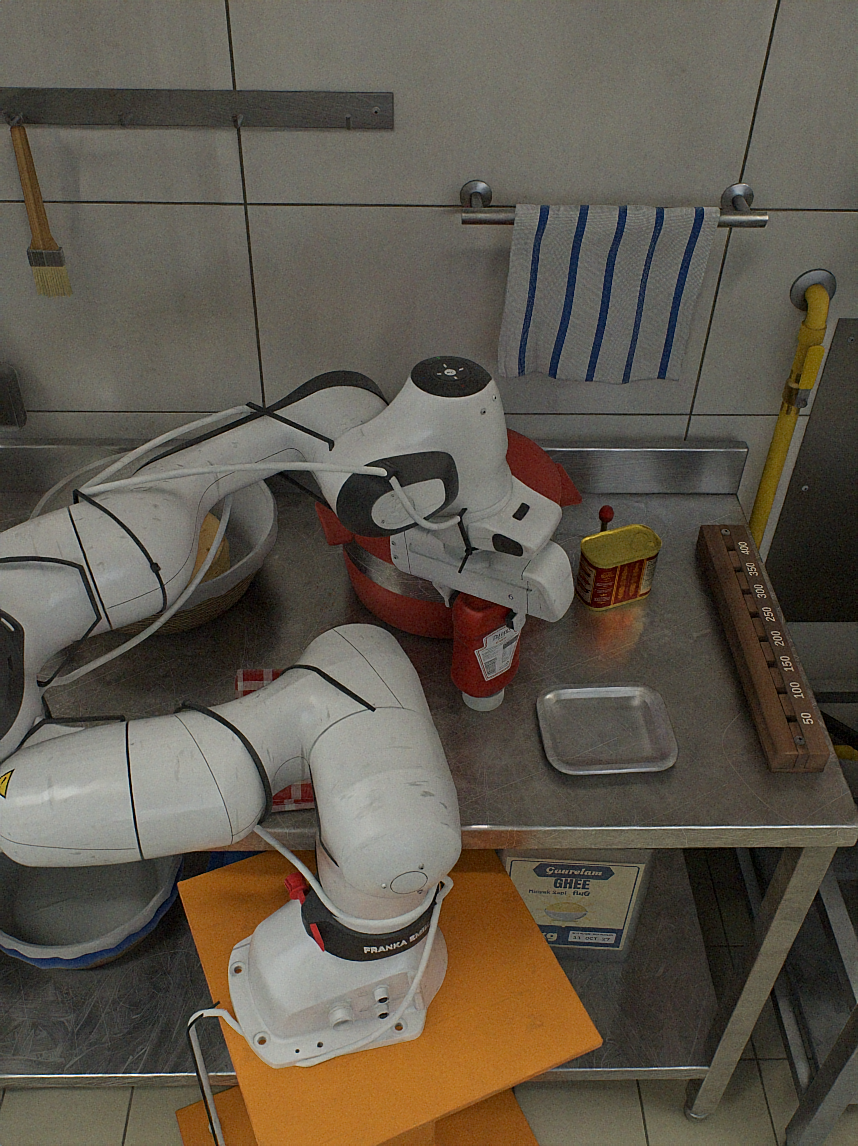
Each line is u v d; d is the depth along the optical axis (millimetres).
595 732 1237
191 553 932
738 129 1279
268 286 1398
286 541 1482
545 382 1502
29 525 885
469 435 953
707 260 1387
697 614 1390
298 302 1414
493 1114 1686
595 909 1583
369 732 856
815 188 1328
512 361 1387
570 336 1366
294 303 1415
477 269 1389
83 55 1209
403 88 1240
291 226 1345
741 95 1253
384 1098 1024
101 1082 1544
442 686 1289
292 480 1048
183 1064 1547
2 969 1648
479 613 1145
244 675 1271
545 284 1328
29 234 1345
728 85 1246
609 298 1343
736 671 1317
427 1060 1052
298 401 1017
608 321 1363
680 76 1238
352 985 1023
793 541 1700
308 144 1279
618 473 1552
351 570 1348
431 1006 1093
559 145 1287
